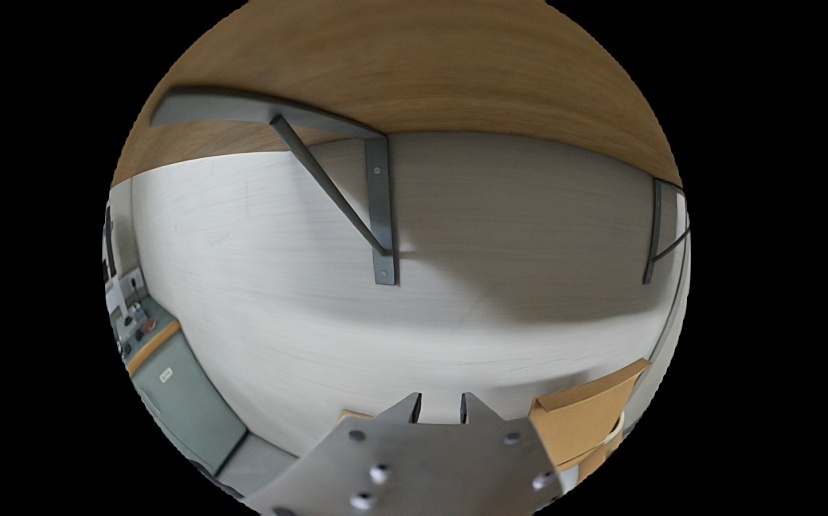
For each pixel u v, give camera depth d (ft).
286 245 1.044
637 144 0.249
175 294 1.691
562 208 0.726
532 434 0.177
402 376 1.152
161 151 0.223
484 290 0.903
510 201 0.774
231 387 2.003
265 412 1.943
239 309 1.318
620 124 0.208
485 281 0.891
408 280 0.961
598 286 0.767
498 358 0.993
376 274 0.957
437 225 0.865
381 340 1.094
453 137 0.748
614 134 0.284
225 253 1.185
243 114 0.245
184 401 1.580
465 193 0.805
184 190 1.150
